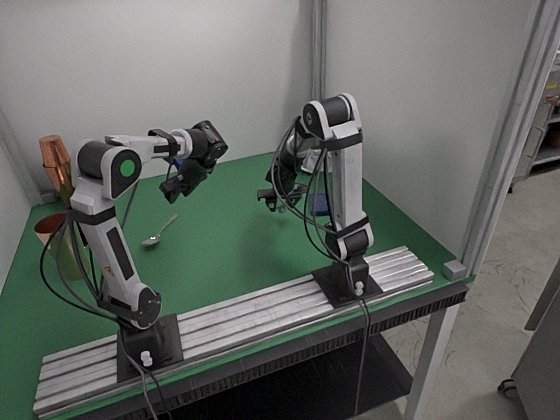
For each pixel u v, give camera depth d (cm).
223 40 131.5
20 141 126.0
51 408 68.9
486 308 189.6
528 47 64.9
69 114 126.9
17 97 119.2
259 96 146.8
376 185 130.6
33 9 109.2
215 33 129.4
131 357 70.5
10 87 117.2
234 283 96.8
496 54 74.8
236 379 77.7
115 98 129.2
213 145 76.0
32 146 128.1
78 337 85.4
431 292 90.8
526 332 176.7
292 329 81.9
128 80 127.7
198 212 125.5
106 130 133.7
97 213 55.6
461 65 83.6
